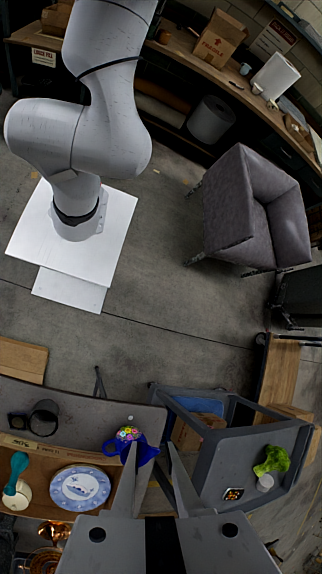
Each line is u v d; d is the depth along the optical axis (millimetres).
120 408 580
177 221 1635
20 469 374
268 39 865
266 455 731
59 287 1221
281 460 613
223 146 1753
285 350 1637
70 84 1404
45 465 458
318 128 1390
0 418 441
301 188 2042
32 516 361
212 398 1347
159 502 1241
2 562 204
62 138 234
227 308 1716
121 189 1483
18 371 1036
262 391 1470
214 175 1260
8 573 204
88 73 175
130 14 128
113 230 628
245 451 685
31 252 526
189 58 834
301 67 968
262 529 1631
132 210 662
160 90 1348
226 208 1120
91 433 534
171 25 881
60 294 1218
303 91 1157
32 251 527
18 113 201
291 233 1236
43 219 548
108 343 1304
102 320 1310
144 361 1379
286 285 1803
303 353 2136
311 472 2121
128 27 141
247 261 1341
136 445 136
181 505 73
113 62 170
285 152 1232
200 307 1609
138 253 1468
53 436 490
